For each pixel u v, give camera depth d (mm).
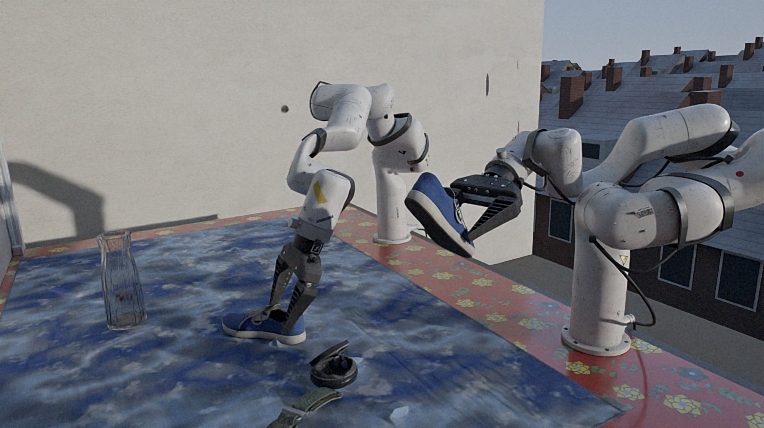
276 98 2499
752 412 793
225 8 2301
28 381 930
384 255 1518
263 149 2518
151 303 1236
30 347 1049
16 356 1014
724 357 2300
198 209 2422
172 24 2209
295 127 2577
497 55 3124
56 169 2107
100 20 2078
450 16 2899
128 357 997
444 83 2972
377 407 822
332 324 1103
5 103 1981
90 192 2184
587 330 970
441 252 1530
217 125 2386
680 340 2450
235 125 2427
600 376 894
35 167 2070
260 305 1202
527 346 996
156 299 1258
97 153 2168
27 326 1140
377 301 1209
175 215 2375
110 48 2114
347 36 2616
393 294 1244
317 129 1102
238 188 2496
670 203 821
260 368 944
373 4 2652
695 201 816
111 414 828
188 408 838
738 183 877
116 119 2177
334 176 975
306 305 974
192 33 2255
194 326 1114
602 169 1022
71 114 2094
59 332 1108
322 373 875
